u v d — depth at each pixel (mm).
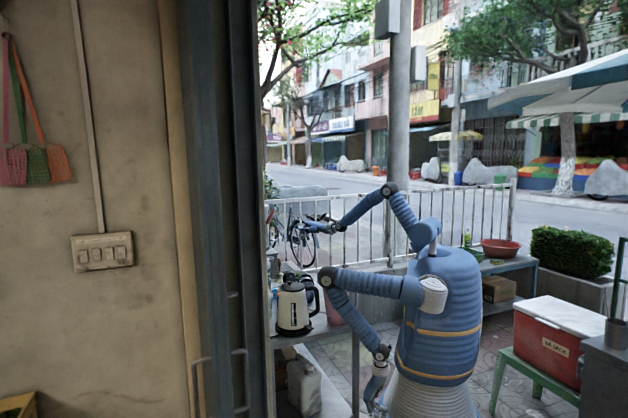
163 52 1076
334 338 3077
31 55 1157
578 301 3212
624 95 3112
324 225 2420
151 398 1459
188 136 982
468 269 1601
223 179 1199
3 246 1200
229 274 1253
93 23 1206
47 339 1288
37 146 1168
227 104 1169
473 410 1804
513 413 2186
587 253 3182
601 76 1750
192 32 723
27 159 1163
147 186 1340
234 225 1235
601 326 1761
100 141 1261
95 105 1240
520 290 3729
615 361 1318
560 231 3411
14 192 1190
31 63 1159
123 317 1374
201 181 772
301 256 3008
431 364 1634
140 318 1398
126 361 1401
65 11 1174
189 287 1207
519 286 3736
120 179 1302
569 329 1754
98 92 1238
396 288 1517
